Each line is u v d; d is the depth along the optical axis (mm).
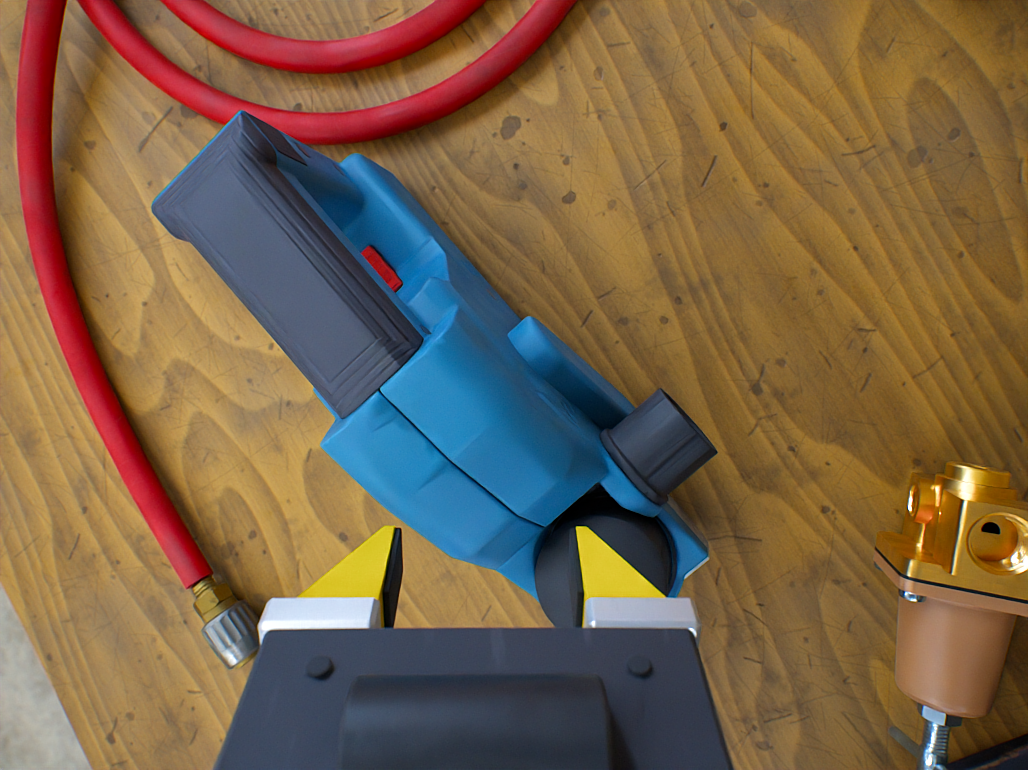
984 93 386
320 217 304
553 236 426
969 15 387
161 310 470
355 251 308
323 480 455
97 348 479
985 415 390
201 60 460
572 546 267
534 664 205
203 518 470
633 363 420
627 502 330
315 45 432
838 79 398
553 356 336
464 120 433
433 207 438
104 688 485
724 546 415
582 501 398
